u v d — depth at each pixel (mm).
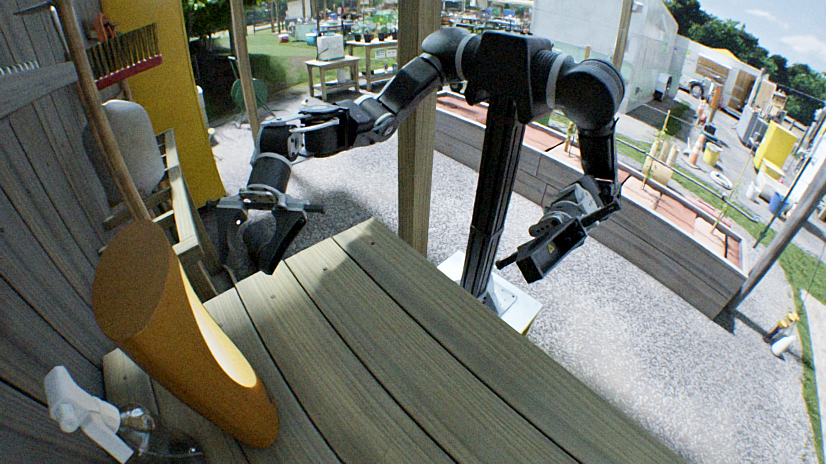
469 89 558
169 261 184
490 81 518
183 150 1701
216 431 306
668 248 1514
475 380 388
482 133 2337
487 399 366
